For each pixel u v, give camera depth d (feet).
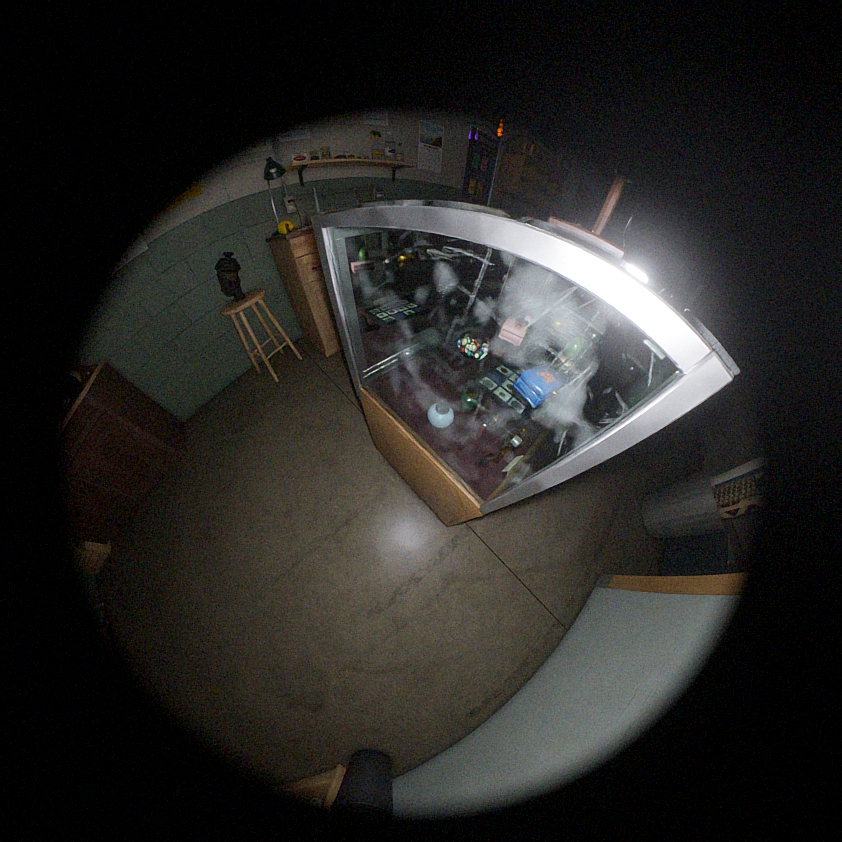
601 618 1.866
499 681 1.943
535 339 2.241
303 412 3.771
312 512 2.980
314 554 2.717
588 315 1.547
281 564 2.607
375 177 2.152
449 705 1.794
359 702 1.782
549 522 3.005
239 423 3.653
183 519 2.687
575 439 3.747
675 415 0.217
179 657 1.490
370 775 0.872
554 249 0.225
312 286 2.760
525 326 1.013
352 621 2.349
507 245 0.284
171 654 1.454
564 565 2.691
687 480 2.011
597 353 2.569
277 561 2.619
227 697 1.407
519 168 2.253
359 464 3.344
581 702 1.015
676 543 2.343
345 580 2.593
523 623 2.337
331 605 2.424
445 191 3.112
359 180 2.088
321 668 1.986
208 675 1.514
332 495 3.109
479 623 2.372
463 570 2.707
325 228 0.609
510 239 0.269
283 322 4.168
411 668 2.079
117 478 1.824
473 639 2.270
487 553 2.810
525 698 1.626
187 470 3.129
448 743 1.445
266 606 2.301
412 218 0.360
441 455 1.569
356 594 2.519
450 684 1.961
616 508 3.096
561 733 0.811
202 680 1.423
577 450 0.529
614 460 3.581
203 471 3.147
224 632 1.976
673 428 4.397
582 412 4.114
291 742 1.234
